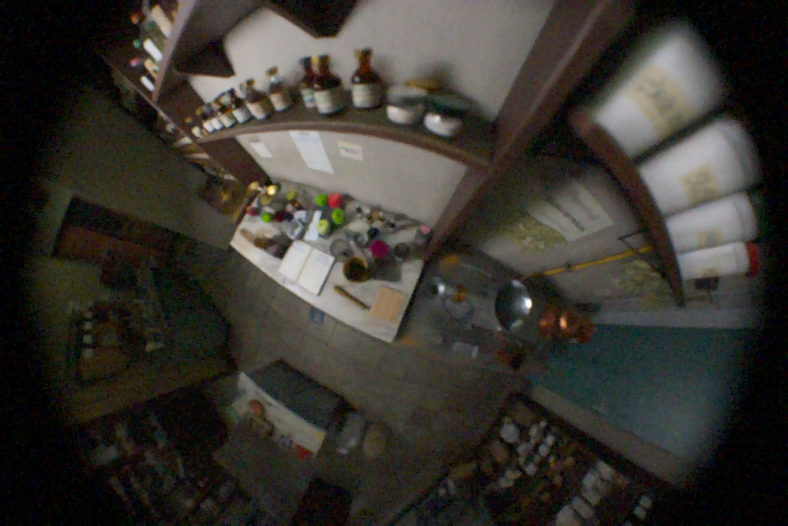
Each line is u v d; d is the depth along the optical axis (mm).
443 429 1111
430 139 165
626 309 459
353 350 1353
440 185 455
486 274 737
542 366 580
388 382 1278
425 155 366
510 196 351
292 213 751
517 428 846
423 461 959
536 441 517
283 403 717
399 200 636
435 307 711
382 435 948
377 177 540
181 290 915
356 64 160
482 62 104
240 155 529
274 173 765
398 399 1228
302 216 672
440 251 779
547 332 483
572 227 284
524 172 261
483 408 1172
